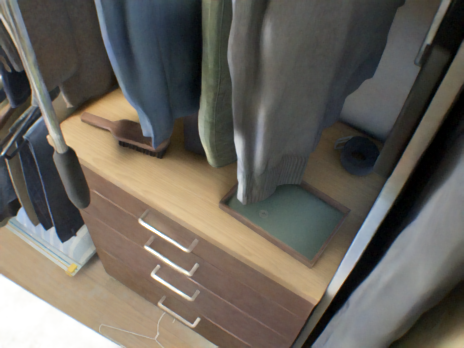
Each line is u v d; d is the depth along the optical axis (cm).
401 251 53.0
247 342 143.1
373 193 106.2
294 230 100.2
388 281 51.5
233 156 61.9
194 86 59.8
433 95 52.9
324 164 109.7
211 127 53.9
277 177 60.3
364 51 68.7
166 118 59.0
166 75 55.0
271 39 33.8
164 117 58.7
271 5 31.8
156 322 181.3
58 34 58.6
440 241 38.5
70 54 62.5
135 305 184.4
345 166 108.3
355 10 55.2
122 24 43.5
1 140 130.4
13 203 166.4
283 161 59.8
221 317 139.1
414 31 90.5
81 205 67.6
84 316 181.1
